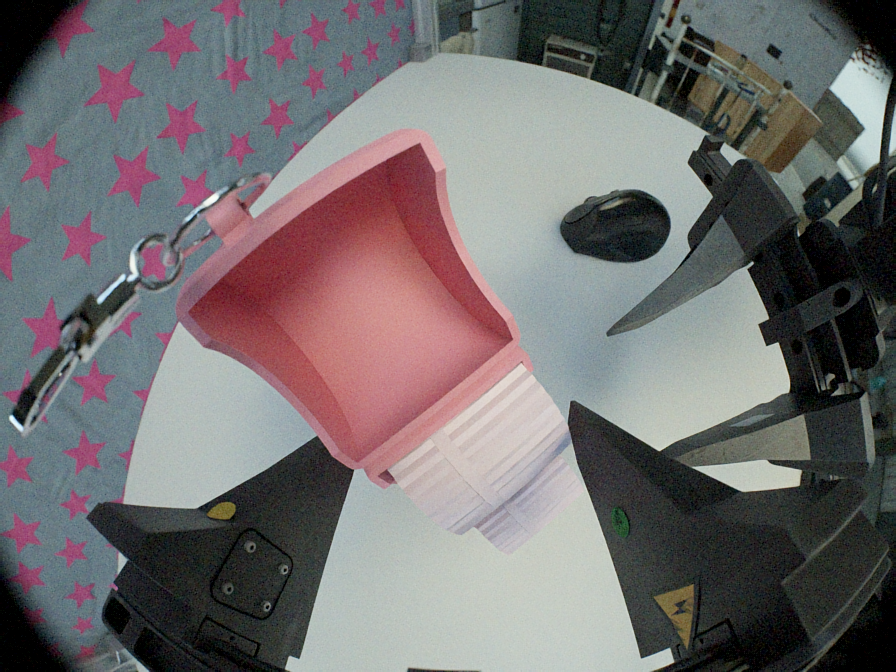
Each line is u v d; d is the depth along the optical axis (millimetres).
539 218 259
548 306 229
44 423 78
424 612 155
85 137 66
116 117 83
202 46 114
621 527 56
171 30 75
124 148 107
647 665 116
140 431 197
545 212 262
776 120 885
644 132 325
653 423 195
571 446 193
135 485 176
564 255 245
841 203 902
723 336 215
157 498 174
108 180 106
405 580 164
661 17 1240
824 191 1110
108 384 157
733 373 203
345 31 251
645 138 318
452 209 265
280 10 152
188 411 206
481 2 702
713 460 59
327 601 156
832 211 1038
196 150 181
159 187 161
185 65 113
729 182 67
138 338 189
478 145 300
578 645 136
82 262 108
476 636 146
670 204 270
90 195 95
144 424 200
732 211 63
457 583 163
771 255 67
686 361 210
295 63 224
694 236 102
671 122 347
